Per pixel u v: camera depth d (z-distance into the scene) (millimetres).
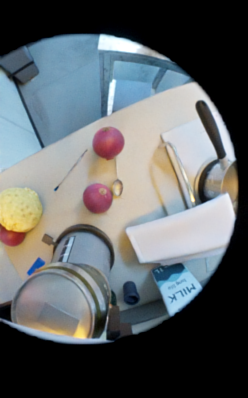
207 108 206
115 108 927
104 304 79
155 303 378
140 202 362
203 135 307
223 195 229
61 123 1240
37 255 427
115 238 383
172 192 347
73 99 1199
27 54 922
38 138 1222
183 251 267
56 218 402
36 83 1228
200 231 249
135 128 343
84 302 73
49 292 79
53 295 78
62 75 1185
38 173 394
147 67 1068
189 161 321
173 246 280
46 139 1277
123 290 377
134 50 337
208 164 304
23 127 1013
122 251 385
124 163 357
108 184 369
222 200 218
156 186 352
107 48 348
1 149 655
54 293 78
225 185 296
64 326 66
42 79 1215
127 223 374
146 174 352
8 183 412
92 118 1196
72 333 64
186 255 283
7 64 922
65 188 388
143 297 392
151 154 345
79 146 369
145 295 391
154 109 330
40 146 1213
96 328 66
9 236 350
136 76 1095
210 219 235
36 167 393
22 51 858
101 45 349
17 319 73
